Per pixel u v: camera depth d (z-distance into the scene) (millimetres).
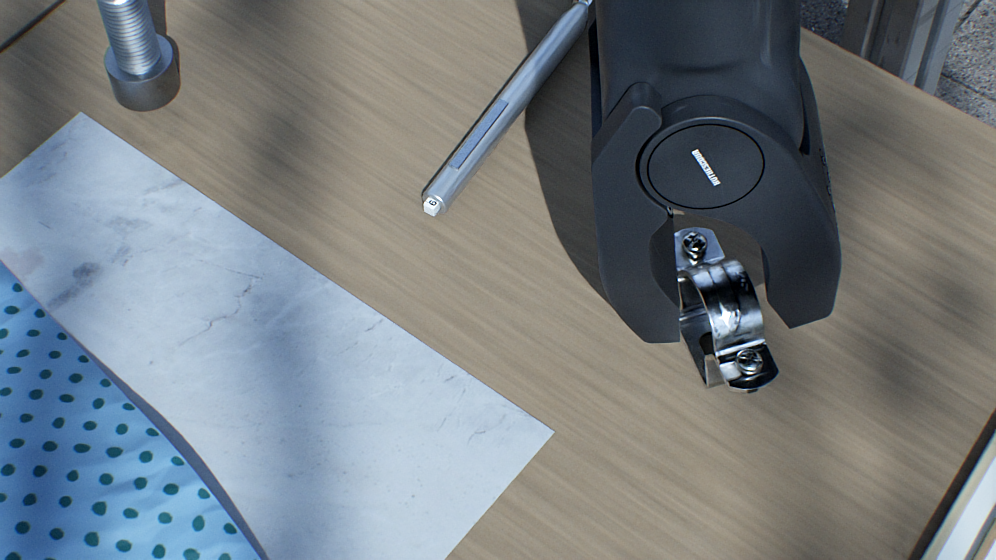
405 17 756
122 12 683
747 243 681
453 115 723
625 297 568
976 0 1790
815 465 622
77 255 682
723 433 630
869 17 796
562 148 711
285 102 729
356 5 761
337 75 737
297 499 617
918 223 685
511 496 617
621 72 512
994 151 706
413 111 724
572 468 623
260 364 651
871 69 734
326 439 631
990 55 1744
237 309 666
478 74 736
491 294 669
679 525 609
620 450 627
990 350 649
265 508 615
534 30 750
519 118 721
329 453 628
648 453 626
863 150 708
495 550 604
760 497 615
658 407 637
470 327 660
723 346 613
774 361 612
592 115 557
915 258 675
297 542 607
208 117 725
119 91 720
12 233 689
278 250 682
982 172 700
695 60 497
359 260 679
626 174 521
